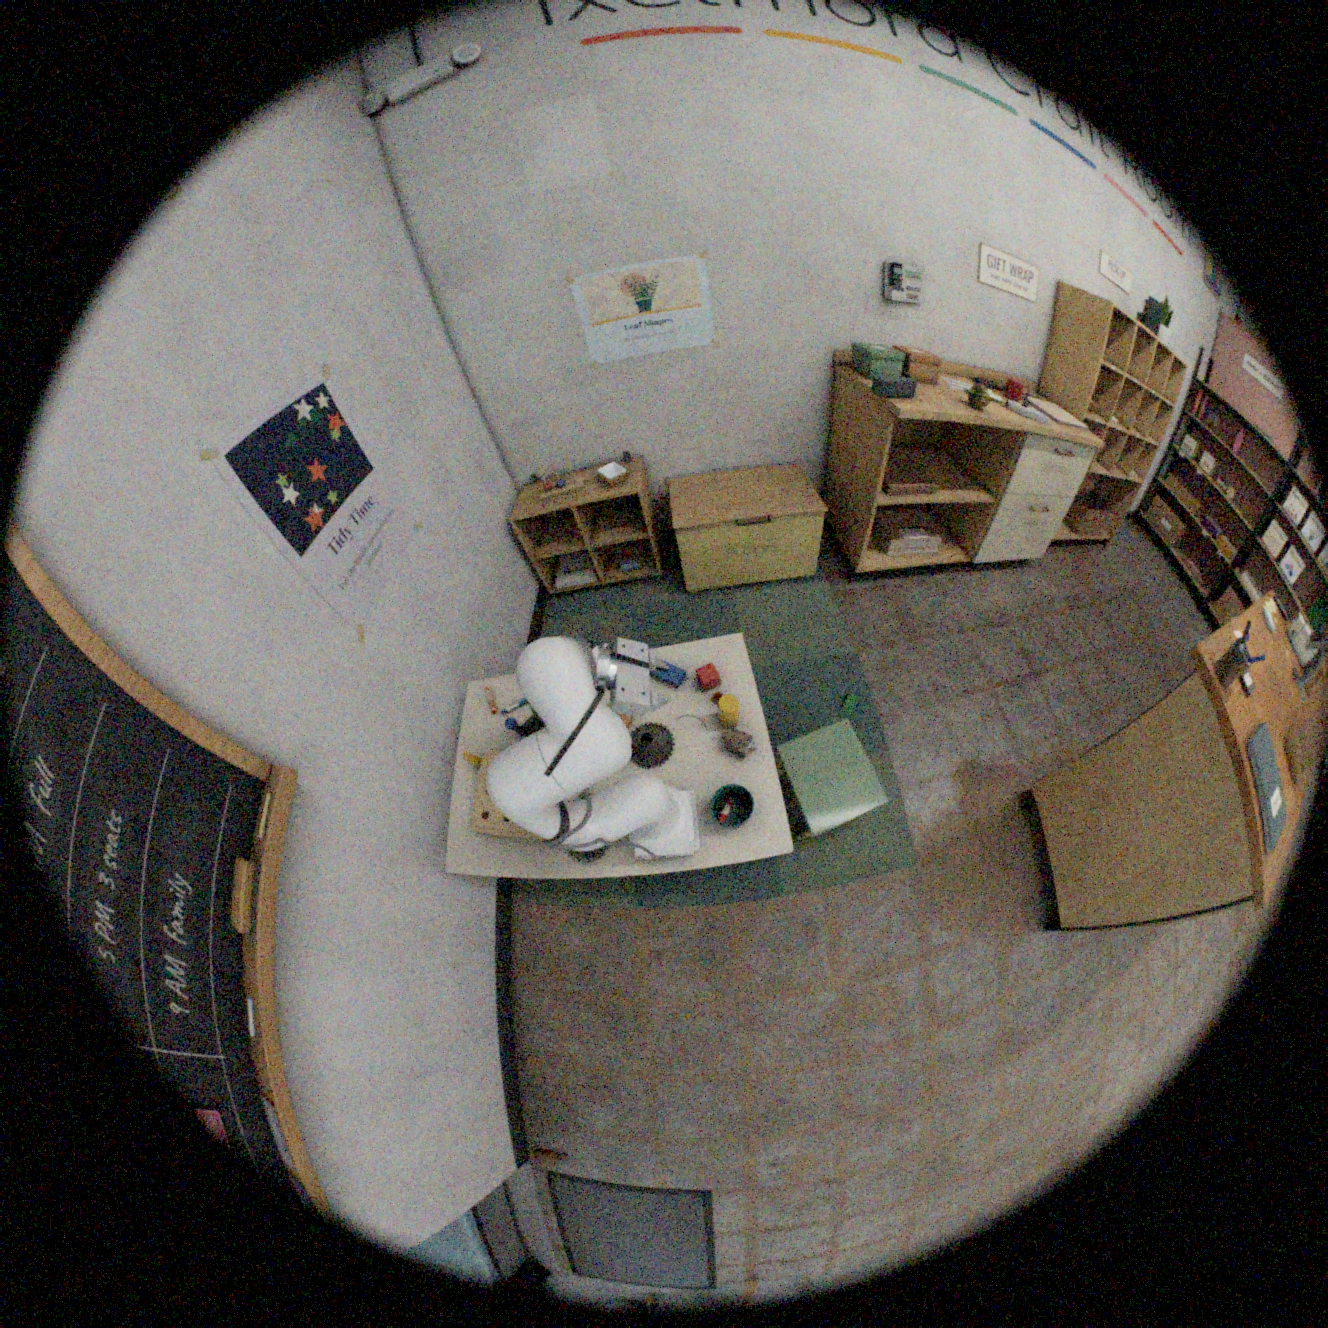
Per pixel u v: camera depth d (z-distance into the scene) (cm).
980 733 112.7
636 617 174.4
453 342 104.7
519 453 152.3
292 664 50.8
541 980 89.7
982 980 60.9
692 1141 46.5
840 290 95.1
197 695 28.2
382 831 65.6
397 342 75.1
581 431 147.3
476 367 115.9
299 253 26.6
